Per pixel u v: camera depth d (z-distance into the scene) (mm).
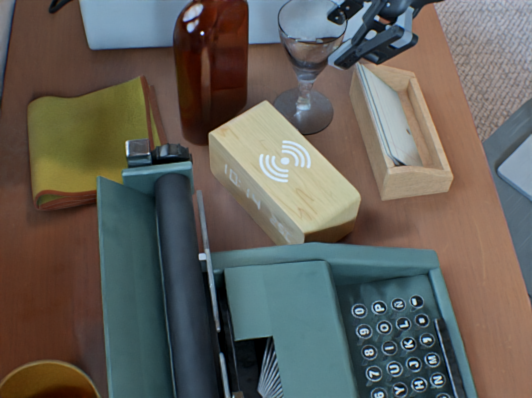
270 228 757
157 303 619
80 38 918
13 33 921
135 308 597
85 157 809
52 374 620
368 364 678
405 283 724
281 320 627
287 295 640
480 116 1807
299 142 748
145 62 898
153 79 884
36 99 846
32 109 837
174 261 608
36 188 769
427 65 911
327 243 685
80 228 771
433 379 649
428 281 726
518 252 1257
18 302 723
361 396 661
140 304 604
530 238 1273
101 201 627
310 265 660
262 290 640
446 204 801
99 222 617
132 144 645
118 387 544
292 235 719
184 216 633
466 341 716
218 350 600
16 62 894
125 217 640
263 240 771
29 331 707
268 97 874
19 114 850
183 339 572
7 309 718
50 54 902
